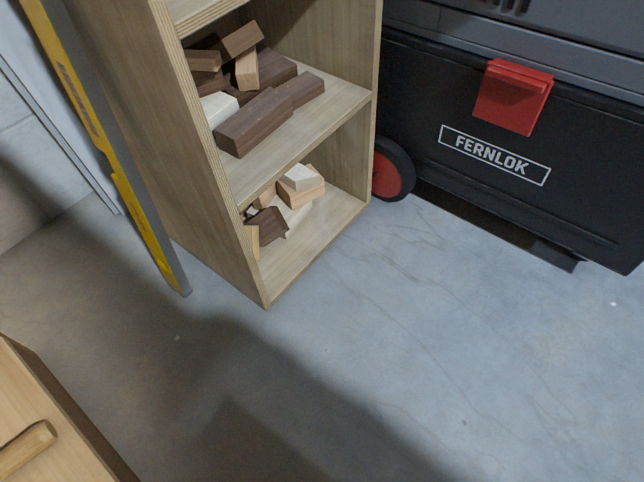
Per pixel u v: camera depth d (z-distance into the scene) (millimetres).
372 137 730
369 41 588
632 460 578
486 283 755
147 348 722
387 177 817
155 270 818
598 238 640
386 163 790
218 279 797
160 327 744
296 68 645
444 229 833
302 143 585
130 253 847
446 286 757
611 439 595
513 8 511
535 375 654
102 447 587
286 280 768
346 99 638
